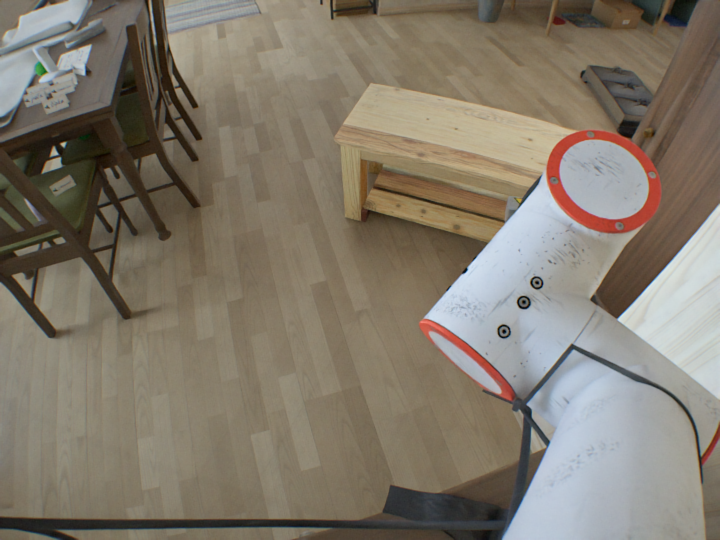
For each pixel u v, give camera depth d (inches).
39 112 47.40
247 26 126.14
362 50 113.38
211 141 88.80
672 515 4.03
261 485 48.97
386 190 79.11
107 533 43.96
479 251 70.64
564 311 8.98
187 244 71.64
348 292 65.91
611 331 8.67
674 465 4.99
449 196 73.37
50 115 46.65
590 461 5.32
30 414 52.50
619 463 5.03
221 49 116.33
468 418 54.14
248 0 141.35
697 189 35.02
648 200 9.34
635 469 4.84
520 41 120.32
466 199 72.98
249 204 77.15
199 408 54.70
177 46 119.70
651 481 4.58
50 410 53.15
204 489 48.33
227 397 55.77
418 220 70.13
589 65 103.39
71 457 49.39
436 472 50.05
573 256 9.47
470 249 70.88
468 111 65.08
